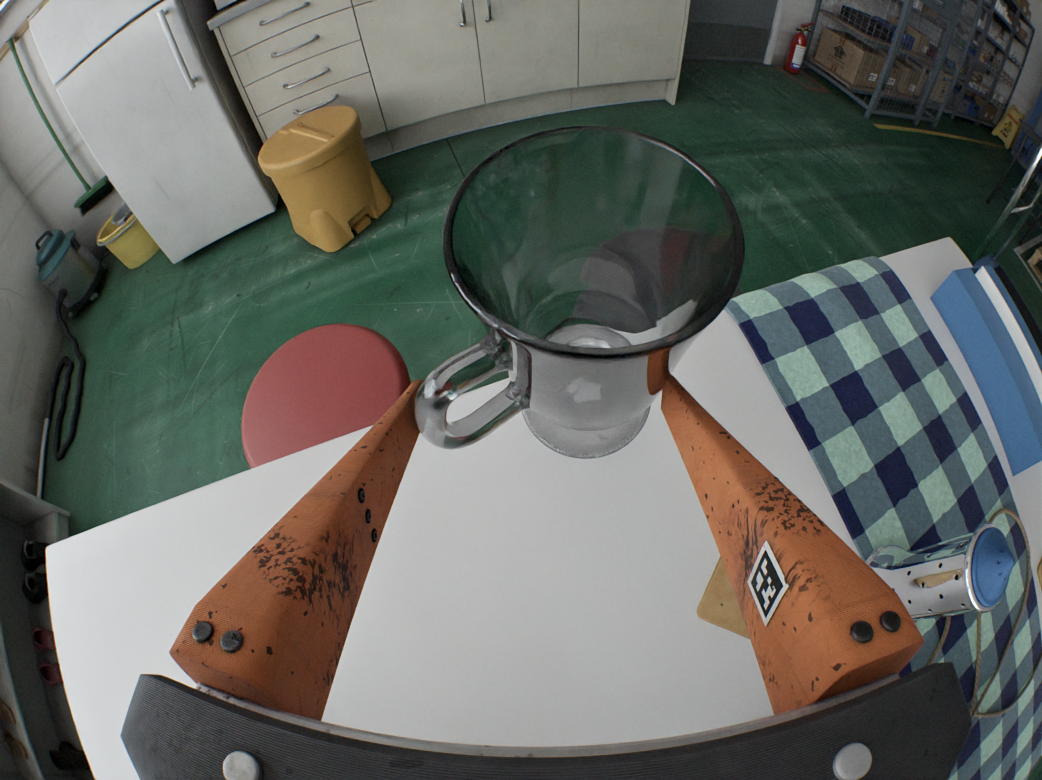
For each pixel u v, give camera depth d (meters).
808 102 1.915
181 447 1.102
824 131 1.755
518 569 0.258
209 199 1.290
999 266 1.105
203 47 0.839
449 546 0.266
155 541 0.264
